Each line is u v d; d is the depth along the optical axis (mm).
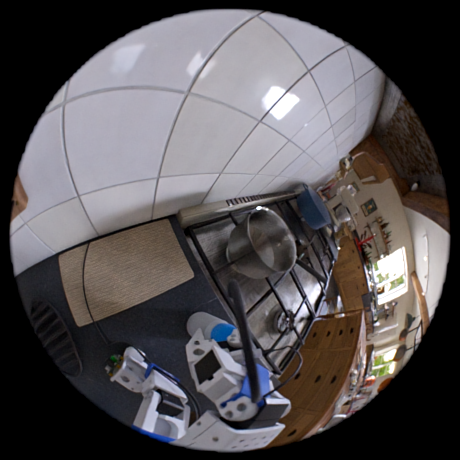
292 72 81
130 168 133
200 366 69
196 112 115
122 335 142
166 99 81
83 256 156
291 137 243
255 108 141
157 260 247
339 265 2601
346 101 136
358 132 326
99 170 100
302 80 94
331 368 577
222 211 398
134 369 94
